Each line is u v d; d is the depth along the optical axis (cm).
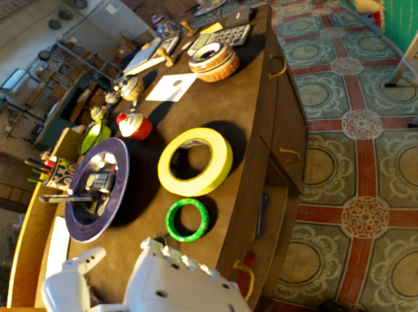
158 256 11.4
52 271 38.5
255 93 30.6
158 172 33.9
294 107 74.7
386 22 87.9
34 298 43.3
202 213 23.8
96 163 44.4
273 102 46.2
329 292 64.6
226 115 31.7
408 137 76.6
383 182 77.1
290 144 64.9
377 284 53.5
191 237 22.8
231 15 51.2
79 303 5.6
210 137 28.5
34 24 266.2
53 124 259.4
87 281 30.1
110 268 28.6
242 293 56.3
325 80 126.4
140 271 8.6
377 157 84.5
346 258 70.1
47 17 289.2
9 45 229.0
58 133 265.3
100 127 50.4
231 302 8.3
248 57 36.7
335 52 131.7
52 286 6.1
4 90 218.0
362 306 50.9
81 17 367.9
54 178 42.6
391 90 92.2
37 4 260.7
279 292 77.8
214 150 26.9
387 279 52.0
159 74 56.7
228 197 24.3
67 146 59.4
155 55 62.6
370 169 84.4
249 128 27.9
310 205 95.5
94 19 388.8
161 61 61.0
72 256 37.1
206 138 28.9
